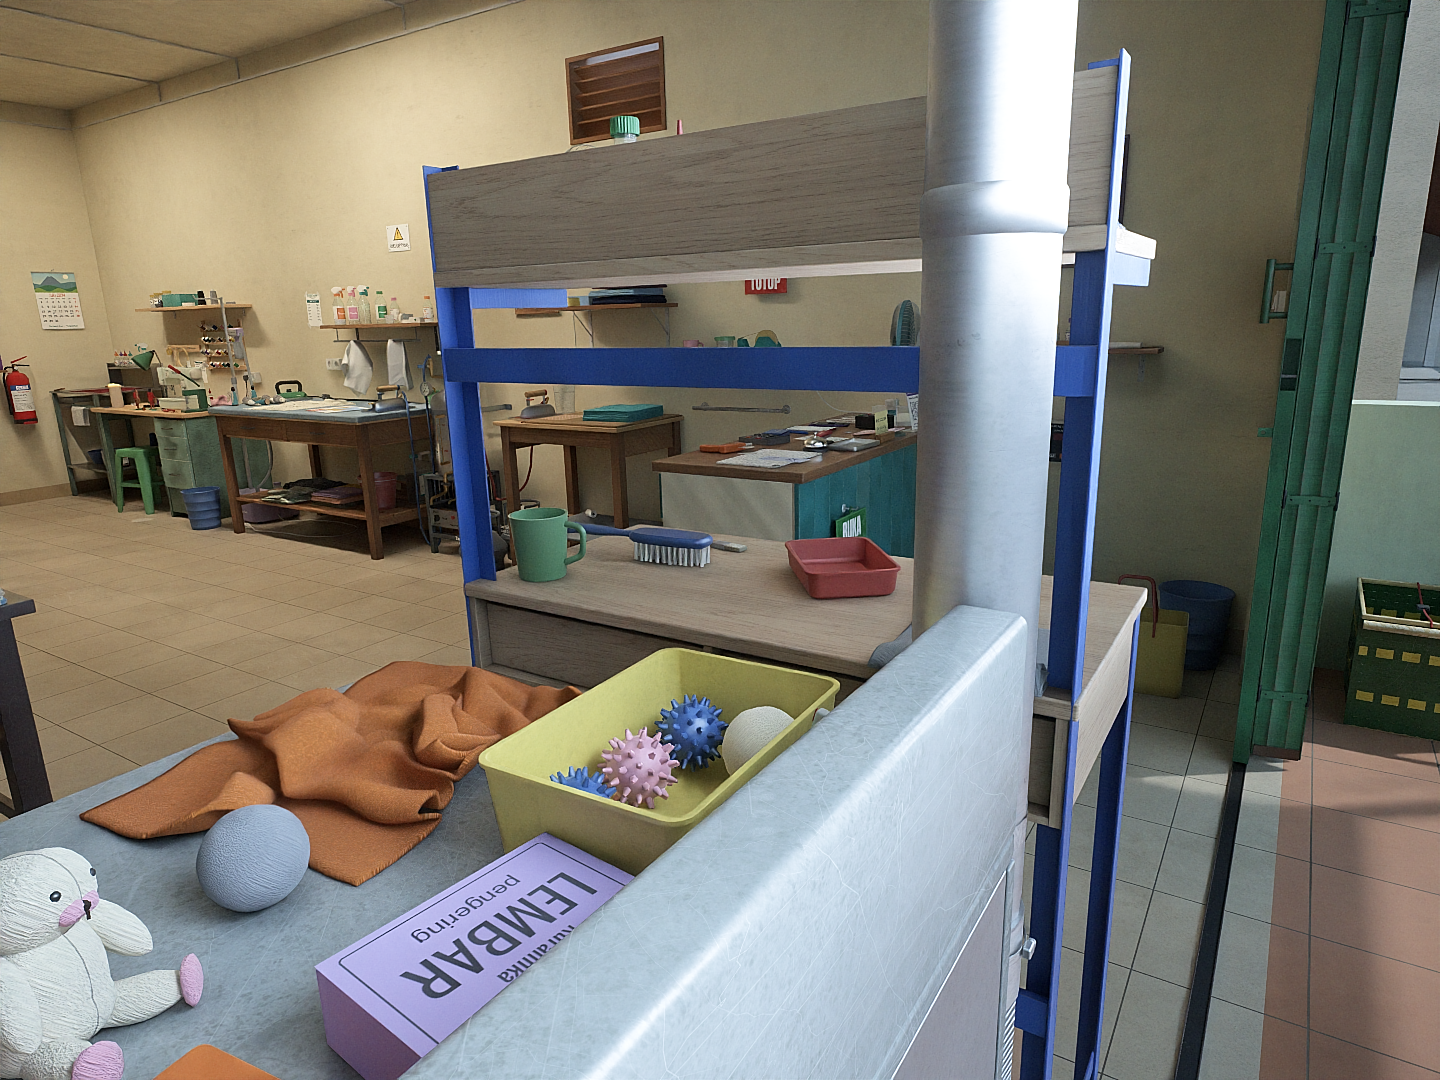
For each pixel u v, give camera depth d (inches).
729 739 28.11
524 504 208.84
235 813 23.58
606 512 195.63
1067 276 135.16
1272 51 116.07
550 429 171.97
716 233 33.98
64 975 18.48
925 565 27.59
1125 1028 65.54
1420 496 117.90
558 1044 10.67
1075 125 26.66
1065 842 31.99
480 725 31.95
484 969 18.68
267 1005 20.56
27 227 274.50
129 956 22.30
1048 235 24.34
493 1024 11.00
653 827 21.53
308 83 217.28
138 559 207.49
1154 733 110.21
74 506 272.64
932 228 25.17
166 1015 20.35
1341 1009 66.73
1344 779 98.50
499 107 187.02
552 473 201.82
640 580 45.90
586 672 43.96
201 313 264.57
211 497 234.83
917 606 28.32
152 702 127.65
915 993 20.00
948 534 26.61
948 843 20.88
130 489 299.11
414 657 142.01
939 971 21.48
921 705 19.51
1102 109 26.19
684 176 34.18
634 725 30.47
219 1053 17.83
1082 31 127.10
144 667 140.97
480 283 41.01
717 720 30.04
